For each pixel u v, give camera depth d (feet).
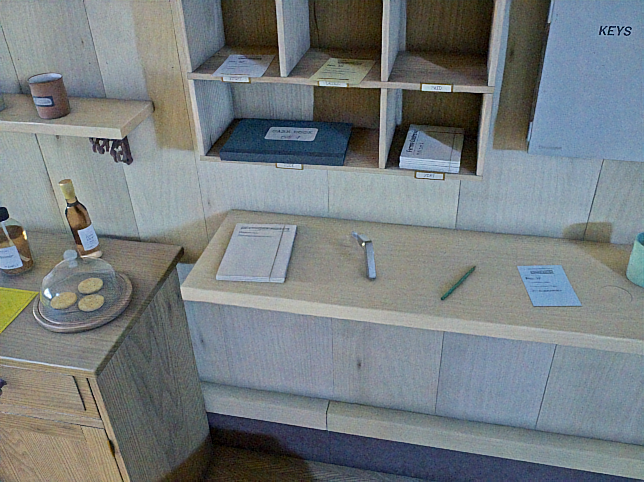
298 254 4.492
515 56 3.934
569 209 4.450
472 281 4.168
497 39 3.275
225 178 4.926
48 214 5.549
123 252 5.094
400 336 5.481
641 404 5.333
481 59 3.832
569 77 3.682
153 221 5.338
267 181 4.859
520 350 5.281
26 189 5.437
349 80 3.557
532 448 5.666
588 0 3.430
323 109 4.383
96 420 4.440
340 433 6.256
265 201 4.970
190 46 3.698
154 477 5.245
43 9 4.440
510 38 3.880
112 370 4.376
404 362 5.650
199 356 6.202
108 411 4.375
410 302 3.999
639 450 5.555
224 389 6.302
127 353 4.570
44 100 4.314
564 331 3.734
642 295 3.997
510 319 3.835
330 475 6.462
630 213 4.367
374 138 4.239
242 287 4.180
